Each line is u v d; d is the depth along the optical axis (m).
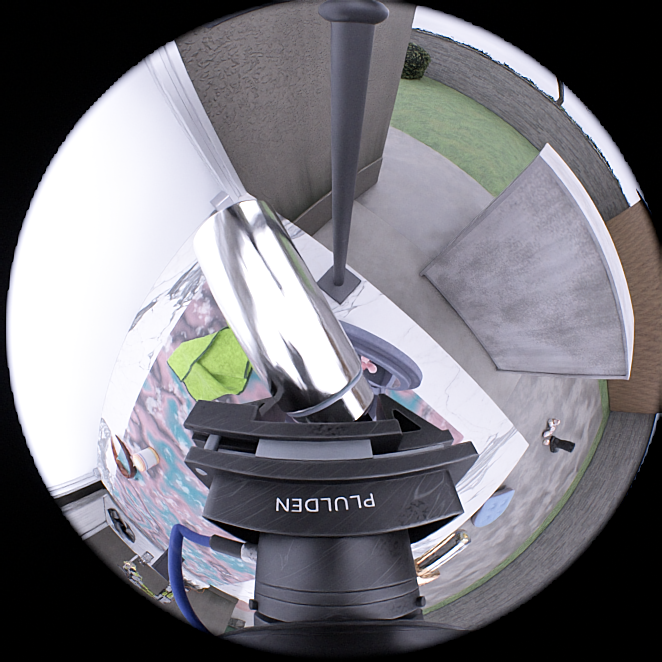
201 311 0.391
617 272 0.199
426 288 1.276
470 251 0.790
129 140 0.099
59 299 0.121
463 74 1.234
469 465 0.058
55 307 0.113
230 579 0.284
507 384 1.218
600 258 0.225
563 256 0.378
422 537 0.059
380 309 0.397
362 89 0.054
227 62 0.121
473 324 1.161
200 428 0.067
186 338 0.384
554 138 1.041
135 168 0.158
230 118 0.314
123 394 0.364
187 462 0.052
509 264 0.640
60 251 0.087
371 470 0.056
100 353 0.300
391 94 0.560
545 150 0.232
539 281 0.544
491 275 0.774
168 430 0.360
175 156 0.216
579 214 0.225
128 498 0.309
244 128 0.380
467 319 1.184
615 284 0.191
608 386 1.186
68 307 0.155
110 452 0.333
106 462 0.323
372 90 0.490
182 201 0.317
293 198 0.869
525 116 1.201
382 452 0.074
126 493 0.312
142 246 0.297
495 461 0.364
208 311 0.391
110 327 0.311
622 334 0.202
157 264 0.370
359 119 0.075
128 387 0.367
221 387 0.351
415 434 0.095
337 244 0.229
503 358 1.079
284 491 0.051
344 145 0.094
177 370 0.370
